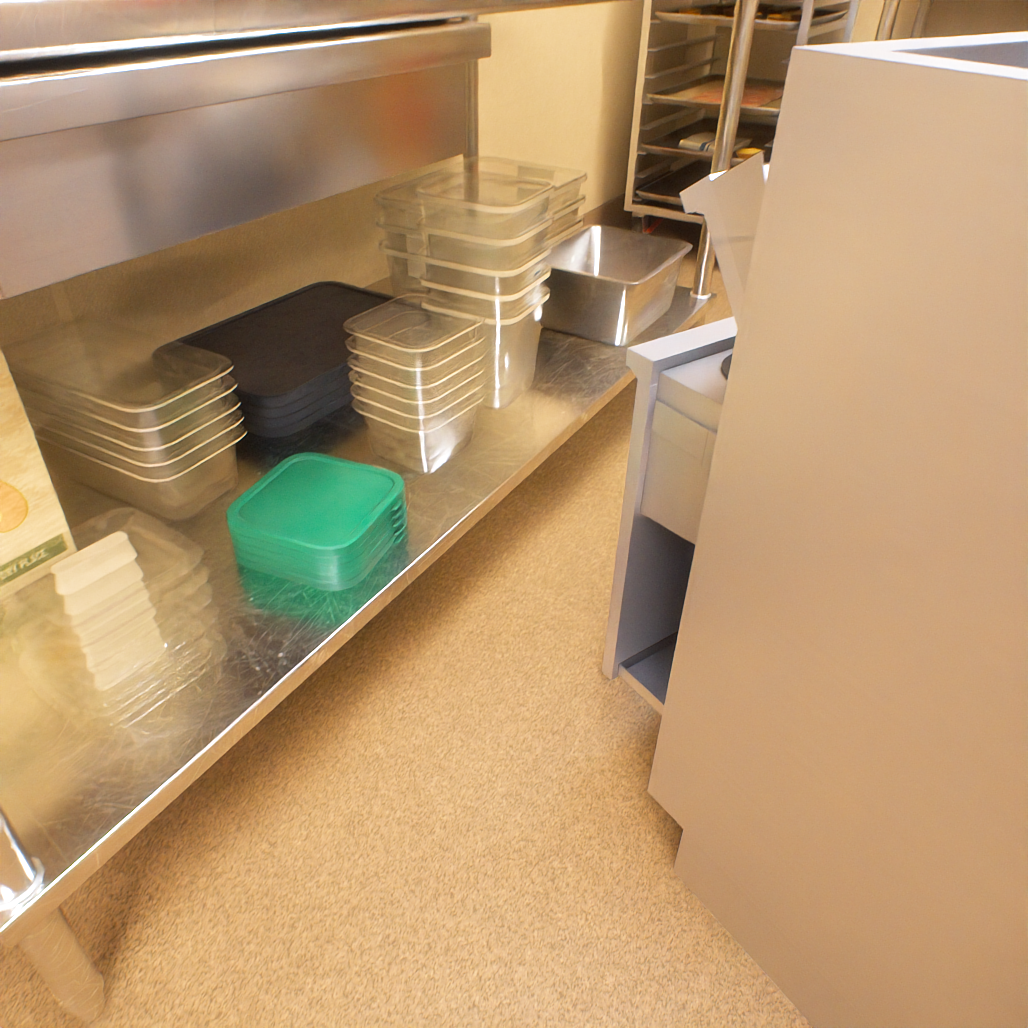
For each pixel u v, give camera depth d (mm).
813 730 709
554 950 919
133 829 776
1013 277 456
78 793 785
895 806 659
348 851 1011
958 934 648
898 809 657
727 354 846
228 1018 853
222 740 850
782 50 3027
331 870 990
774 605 699
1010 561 511
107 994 869
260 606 1008
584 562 1489
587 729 1176
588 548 1523
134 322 1460
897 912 696
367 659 1277
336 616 997
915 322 512
